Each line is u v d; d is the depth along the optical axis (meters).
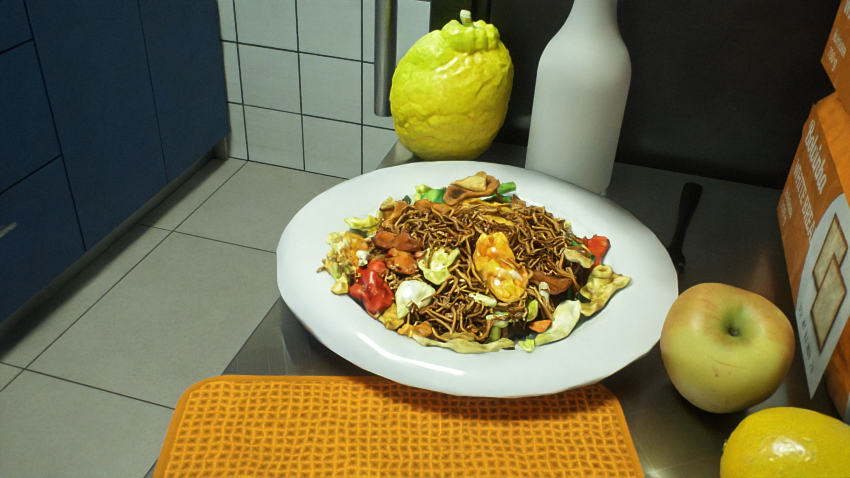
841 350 0.408
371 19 2.164
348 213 0.562
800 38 0.614
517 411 0.427
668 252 0.570
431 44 0.611
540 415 0.426
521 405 0.431
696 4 0.623
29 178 1.665
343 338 0.443
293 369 0.451
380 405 0.427
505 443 0.408
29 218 1.688
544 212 0.542
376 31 0.731
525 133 0.726
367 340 0.445
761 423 0.359
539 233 0.518
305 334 0.478
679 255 0.567
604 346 0.449
